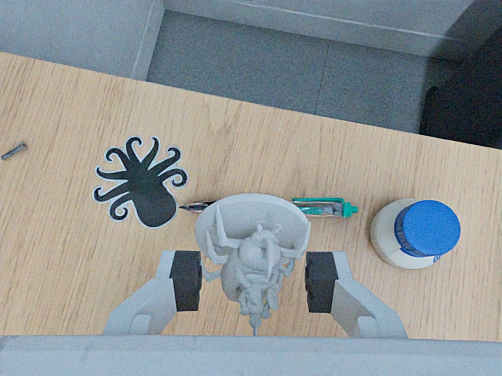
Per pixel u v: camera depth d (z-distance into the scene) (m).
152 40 1.158
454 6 0.963
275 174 0.321
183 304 0.159
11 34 0.615
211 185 0.321
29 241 0.318
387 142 0.323
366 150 0.323
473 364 0.111
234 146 0.327
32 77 0.344
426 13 1.002
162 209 0.318
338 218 0.313
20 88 0.343
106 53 0.918
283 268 0.172
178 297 0.157
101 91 0.340
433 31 1.058
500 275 0.301
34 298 0.309
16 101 0.341
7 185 0.327
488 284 0.300
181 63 1.174
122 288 0.308
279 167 0.322
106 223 0.318
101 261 0.313
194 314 0.303
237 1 1.105
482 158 0.318
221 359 0.113
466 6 0.957
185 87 1.160
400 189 0.316
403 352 0.114
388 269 0.304
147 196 0.321
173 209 0.318
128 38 1.016
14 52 0.628
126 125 0.334
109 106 0.337
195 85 1.160
